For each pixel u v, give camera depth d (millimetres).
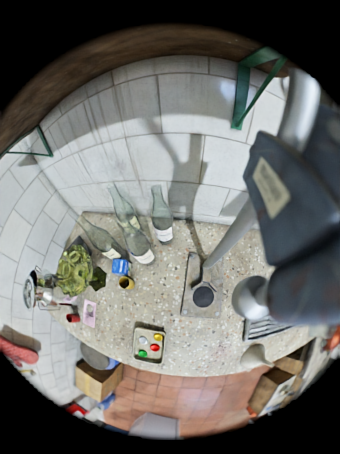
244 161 235
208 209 425
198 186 344
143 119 186
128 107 156
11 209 163
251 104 83
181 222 494
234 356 212
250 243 428
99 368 336
